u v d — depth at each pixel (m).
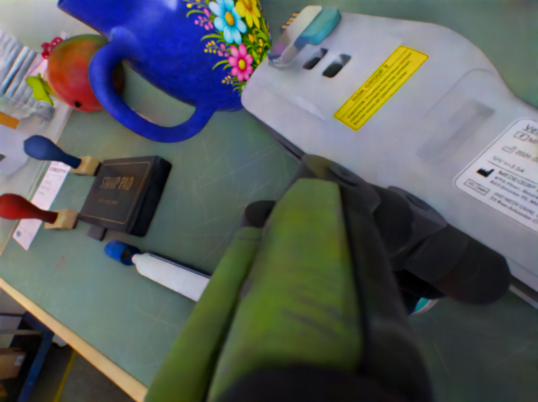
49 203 0.422
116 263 0.255
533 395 0.088
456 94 0.086
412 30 0.099
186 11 0.151
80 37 0.368
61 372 1.696
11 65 0.695
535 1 0.130
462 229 0.081
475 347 0.100
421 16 0.163
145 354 0.192
